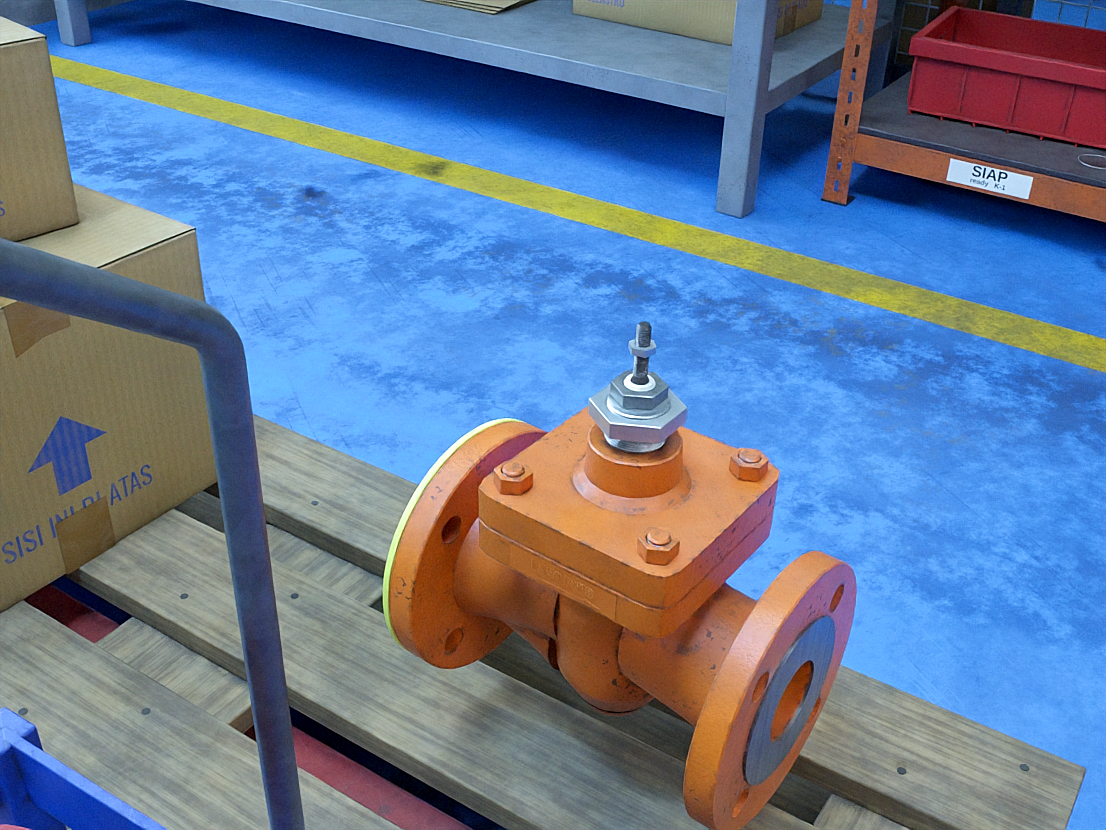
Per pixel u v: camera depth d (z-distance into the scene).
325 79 2.554
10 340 0.842
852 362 1.579
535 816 0.770
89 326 0.895
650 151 2.232
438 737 0.825
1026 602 1.180
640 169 2.151
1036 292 1.774
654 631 0.620
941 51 1.939
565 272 1.783
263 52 2.716
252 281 1.730
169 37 2.807
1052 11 3.294
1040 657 1.114
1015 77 1.910
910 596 1.184
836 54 2.121
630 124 2.358
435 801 0.956
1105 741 1.027
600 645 0.685
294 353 1.557
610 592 0.624
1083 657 1.115
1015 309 1.725
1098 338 1.656
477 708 0.849
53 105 0.896
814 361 1.578
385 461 1.356
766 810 0.779
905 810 0.789
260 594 0.422
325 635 0.907
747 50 1.836
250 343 1.576
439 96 2.474
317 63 2.652
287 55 2.700
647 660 0.669
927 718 0.851
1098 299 1.761
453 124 2.329
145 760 0.799
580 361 1.560
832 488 1.336
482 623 0.787
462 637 0.772
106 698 0.845
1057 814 0.781
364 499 1.054
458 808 0.951
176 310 0.346
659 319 1.665
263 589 0.422
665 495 0.650
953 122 1.994
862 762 0.815
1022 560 1.236
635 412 0.630
